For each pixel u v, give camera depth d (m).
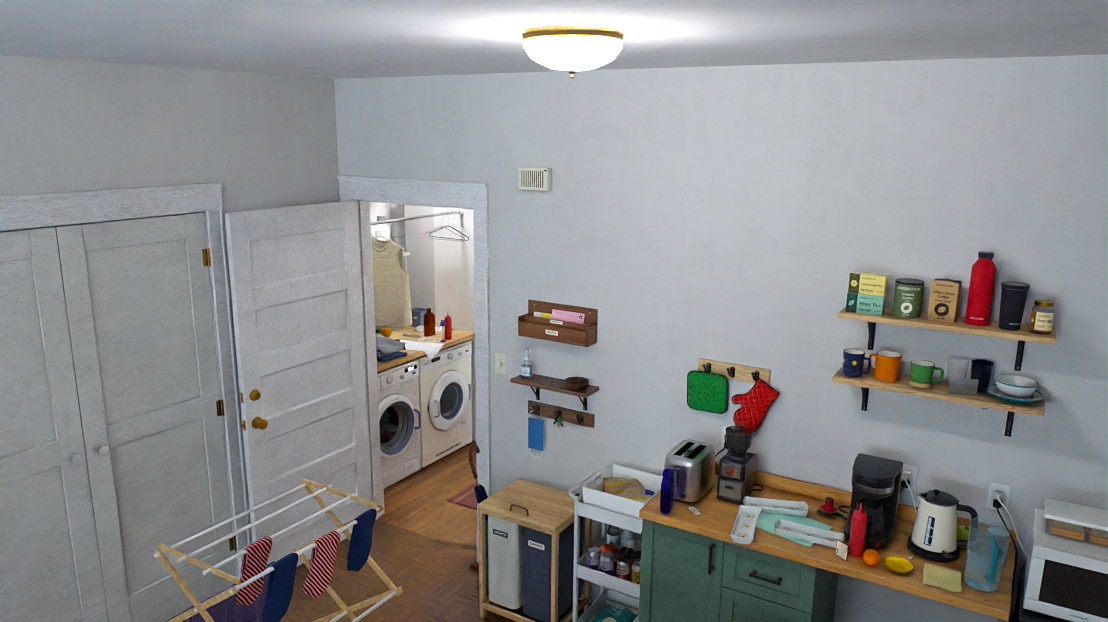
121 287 3.569
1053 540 2.679
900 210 3.046
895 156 3.019
